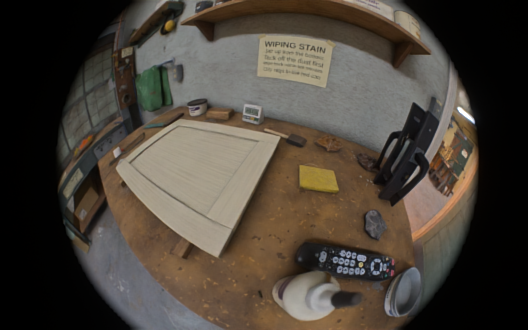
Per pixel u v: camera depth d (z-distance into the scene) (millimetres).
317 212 258
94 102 443
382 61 266
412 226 917
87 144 392
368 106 411
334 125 529
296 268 172
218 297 123
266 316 106
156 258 142
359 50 288
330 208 266
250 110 530
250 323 94
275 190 297
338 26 256
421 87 212
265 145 359
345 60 343
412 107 163
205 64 538
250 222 234
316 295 60
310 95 493
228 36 412
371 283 125
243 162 301
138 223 178
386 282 114
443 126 197
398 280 91
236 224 199
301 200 280
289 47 388
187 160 299
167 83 680
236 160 314
